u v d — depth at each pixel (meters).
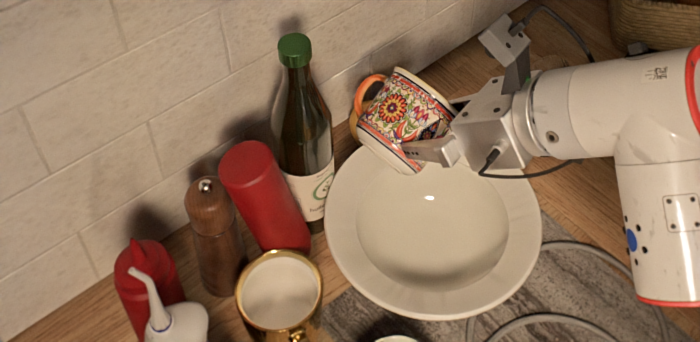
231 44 0.788
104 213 0.790
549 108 0.626
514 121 0.654
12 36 0.605
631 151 0.577
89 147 0.726
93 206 0.773
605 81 0.599
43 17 0.616
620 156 0.588
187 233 0.893
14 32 0.605
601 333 0.805
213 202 0.734
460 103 0.774
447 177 0.907
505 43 0.649
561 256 0.879
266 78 0.858
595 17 1.194
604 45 1.147
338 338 0.801
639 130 0.572
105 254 0.826
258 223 0.747
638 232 0.571
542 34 1.162
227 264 0.794
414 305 0.746
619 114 0.584
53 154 0.700
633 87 0.579
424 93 0.754
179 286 0.713
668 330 0.810
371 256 0.838
